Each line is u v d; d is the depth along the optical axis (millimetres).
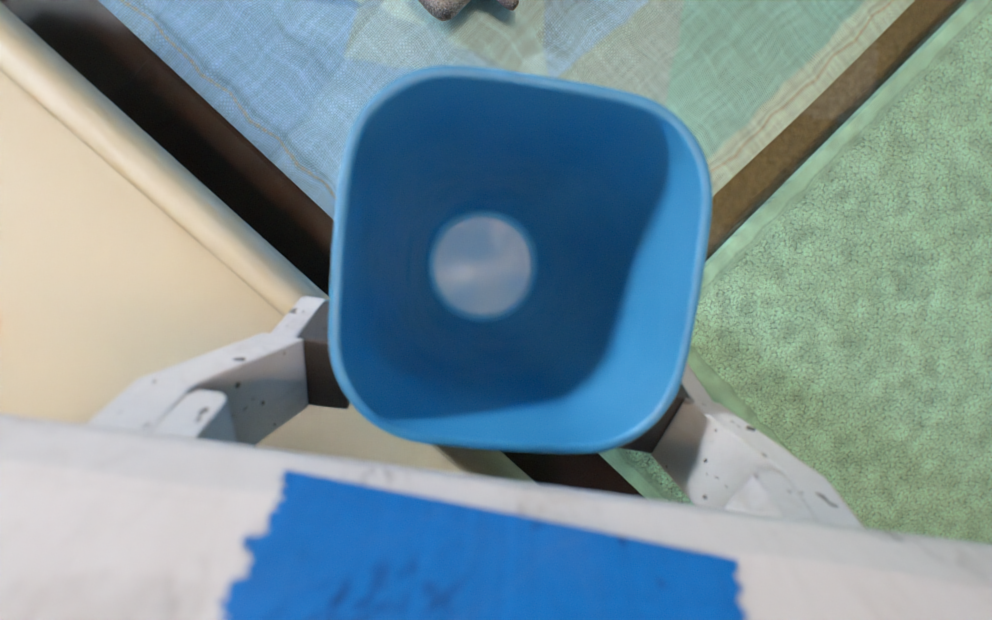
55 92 90
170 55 147
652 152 74
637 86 163
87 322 107
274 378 72
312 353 77
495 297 165
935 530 197
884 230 176
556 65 159
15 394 108
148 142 102
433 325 131
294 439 116
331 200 158
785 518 51
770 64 166
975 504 197
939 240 179
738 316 175
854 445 188
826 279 177
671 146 70
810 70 168
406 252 116
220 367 64
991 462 195
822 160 170
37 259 104
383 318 92
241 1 147
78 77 100
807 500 62
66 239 104
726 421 76
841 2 166
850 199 173
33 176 102
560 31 158
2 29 89
